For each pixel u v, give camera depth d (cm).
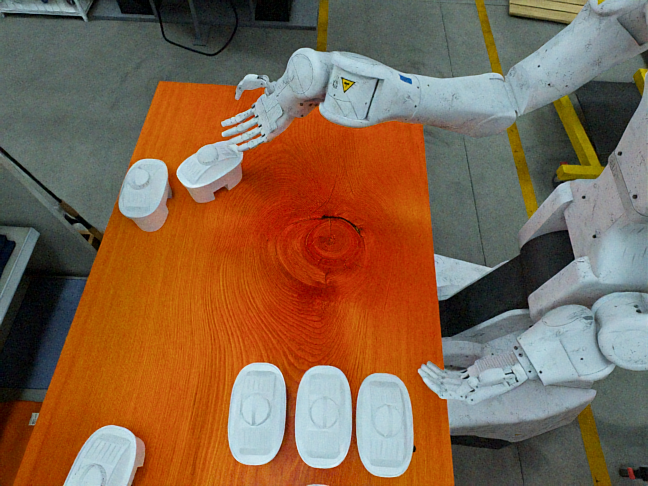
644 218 53.9
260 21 251.6
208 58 238.3
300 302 90.6
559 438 145.0
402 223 101.3
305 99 66.1
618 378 155.6
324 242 98.1
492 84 74.2
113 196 189.9
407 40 251.1
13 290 115.4
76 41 242.6
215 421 78.5
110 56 237.0
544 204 77.9
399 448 67.9
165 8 255.6
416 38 252.2
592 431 146.3
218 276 93.1
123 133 208.7
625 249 60.8
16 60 233.2
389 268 95.2
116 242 96.7
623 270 61.7
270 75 232.6
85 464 65.0
